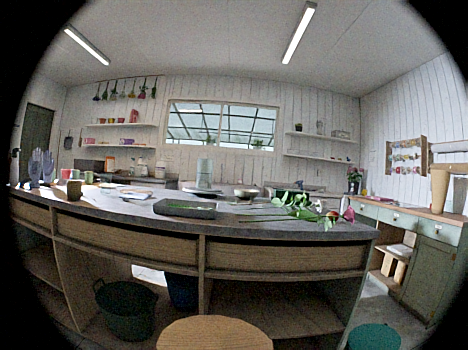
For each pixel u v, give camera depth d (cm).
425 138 178.3
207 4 149.1
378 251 206.5
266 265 75.9
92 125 292.1
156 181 262.7
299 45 213.8
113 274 126.6
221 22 180.8
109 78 305.6
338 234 73.5
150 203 96.3
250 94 329.1
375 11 117.5
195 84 323.4
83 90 309.0
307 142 337.2
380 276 188.8
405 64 182.5
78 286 81.5
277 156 334.8
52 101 265.5
